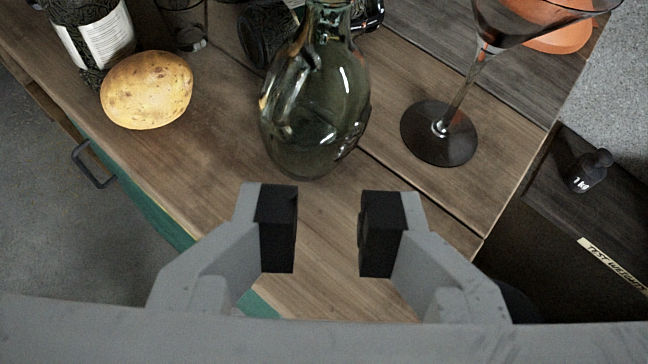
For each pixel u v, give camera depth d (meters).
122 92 0.295
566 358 0.056
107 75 0.302
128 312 0.059
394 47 0.421
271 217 0.091
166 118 0.322
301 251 0.308
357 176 0.343
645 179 0.654
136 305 1.072
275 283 0.295
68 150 1.274
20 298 0.059
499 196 0.347
